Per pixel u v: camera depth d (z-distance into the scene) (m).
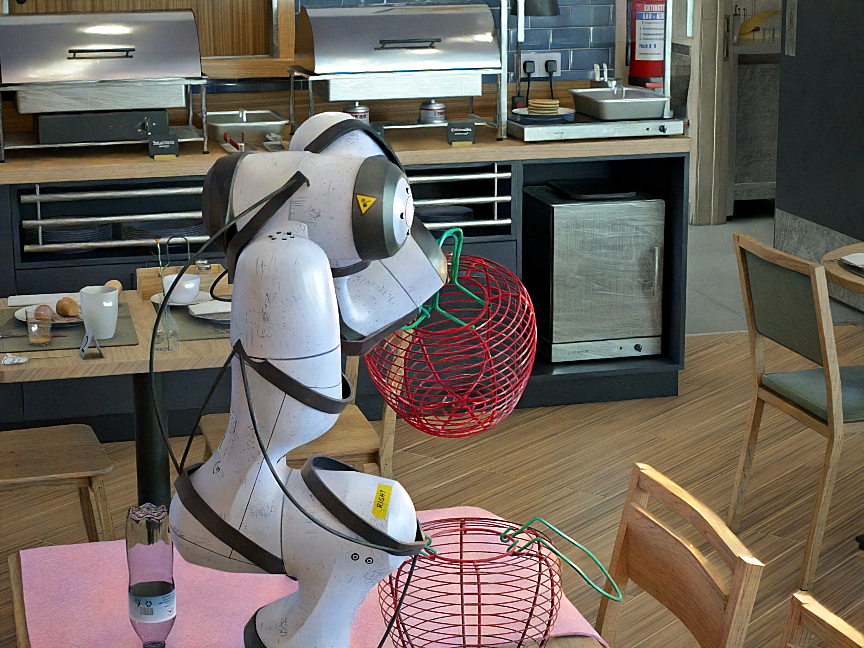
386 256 1.872
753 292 4.839
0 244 5.598
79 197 5.596
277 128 6.053
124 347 4.034
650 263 6.281
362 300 2.228
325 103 6.482
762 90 9.455
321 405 1.827
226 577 2.697
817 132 7.766
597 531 5.054
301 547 1.859
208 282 4.512
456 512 2.938
